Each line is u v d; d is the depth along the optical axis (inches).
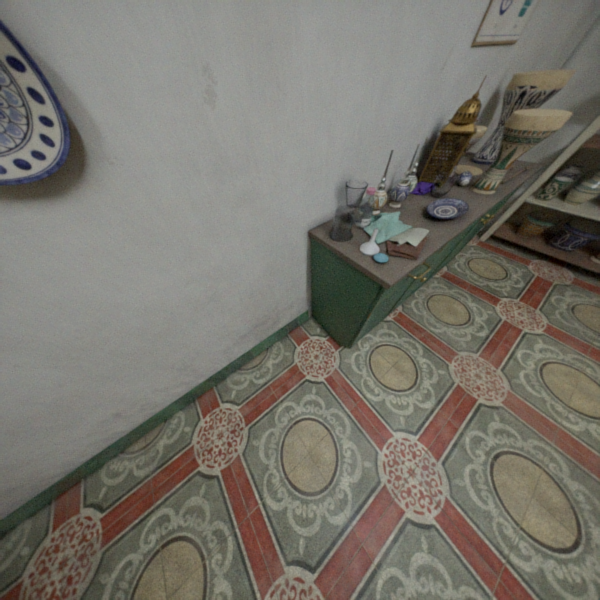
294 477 34.37
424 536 29.20
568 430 36.16
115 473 36.30
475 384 42.19
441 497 31.67
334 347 49.88
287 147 18.89
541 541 28.22
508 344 47.49
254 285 30.11
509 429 36.81
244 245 23.62
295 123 17.86
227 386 45.26
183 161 14.61
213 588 27.40
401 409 40.04
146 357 25.84
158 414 37.72
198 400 43.68
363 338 50.99
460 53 24.86
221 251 22.11
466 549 28.19
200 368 36.65
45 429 23.28
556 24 34.60
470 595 25.77
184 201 16.43
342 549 28.90
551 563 26.97
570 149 48.56
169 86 11.81
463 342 48.53
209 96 13.18
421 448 35.83
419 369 44.98
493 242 73.32
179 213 16.80
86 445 30.41
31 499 30.69
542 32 33.49
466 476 33.07
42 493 31.09
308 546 29.29
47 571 29.33
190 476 35.35
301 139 19.24
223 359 40.08
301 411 40.97
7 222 11.40
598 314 51.17
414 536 29.26
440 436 36.79
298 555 28.80
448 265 66.79
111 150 12.05
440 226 27.56
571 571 26.46
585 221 58.44
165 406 37.94
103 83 10.34
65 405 22.77
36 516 33.26
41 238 12.68
